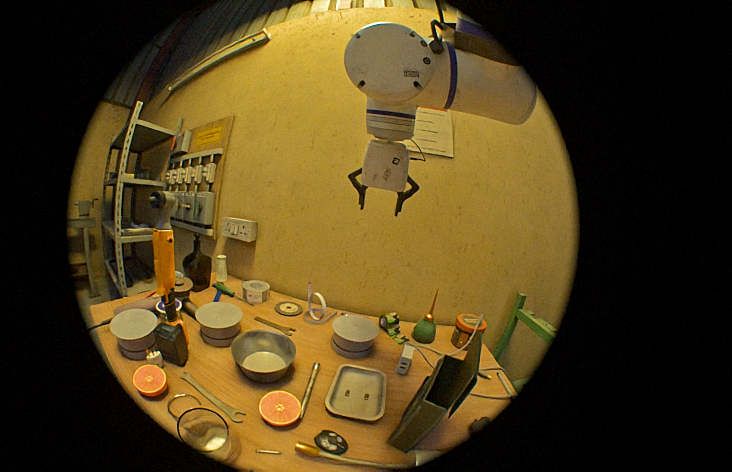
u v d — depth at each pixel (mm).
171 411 136
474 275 509
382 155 341
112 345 183
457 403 114
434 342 442
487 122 455
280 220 729
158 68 1348
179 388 192
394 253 602
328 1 698
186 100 985
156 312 354
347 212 647
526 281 423
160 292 245
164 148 1069
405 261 591
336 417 216
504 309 457
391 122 277
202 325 349
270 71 732
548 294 368
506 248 462
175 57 1389
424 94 159
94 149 1015
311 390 271
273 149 730
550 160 350
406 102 188
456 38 91
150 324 259
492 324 473
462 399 108
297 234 709
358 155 625
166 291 258
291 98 698
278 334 385
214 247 862
